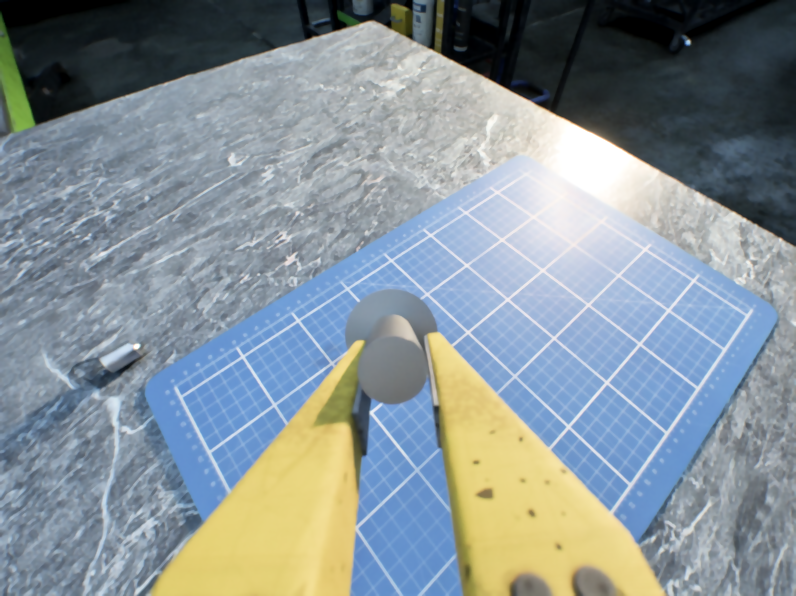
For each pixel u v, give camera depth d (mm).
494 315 281
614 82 2008
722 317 284
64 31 2325
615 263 313
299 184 369
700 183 1516
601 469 220
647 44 2322
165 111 445
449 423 63
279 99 463
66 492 210
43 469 216
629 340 271
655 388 250
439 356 88
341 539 52
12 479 213
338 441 62
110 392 244
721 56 2253
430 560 193
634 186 376
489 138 420
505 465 53
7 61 854
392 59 532
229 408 237
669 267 312
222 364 255
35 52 2146
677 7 2312
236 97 465
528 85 1922
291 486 53
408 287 295
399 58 534
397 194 362
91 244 319
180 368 252
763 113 1863
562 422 236
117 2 2627
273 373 251
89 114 440
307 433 65
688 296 294
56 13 2509
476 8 2613
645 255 319
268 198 356
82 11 2527
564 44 2284
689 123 1784
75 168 380
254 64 518
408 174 380
